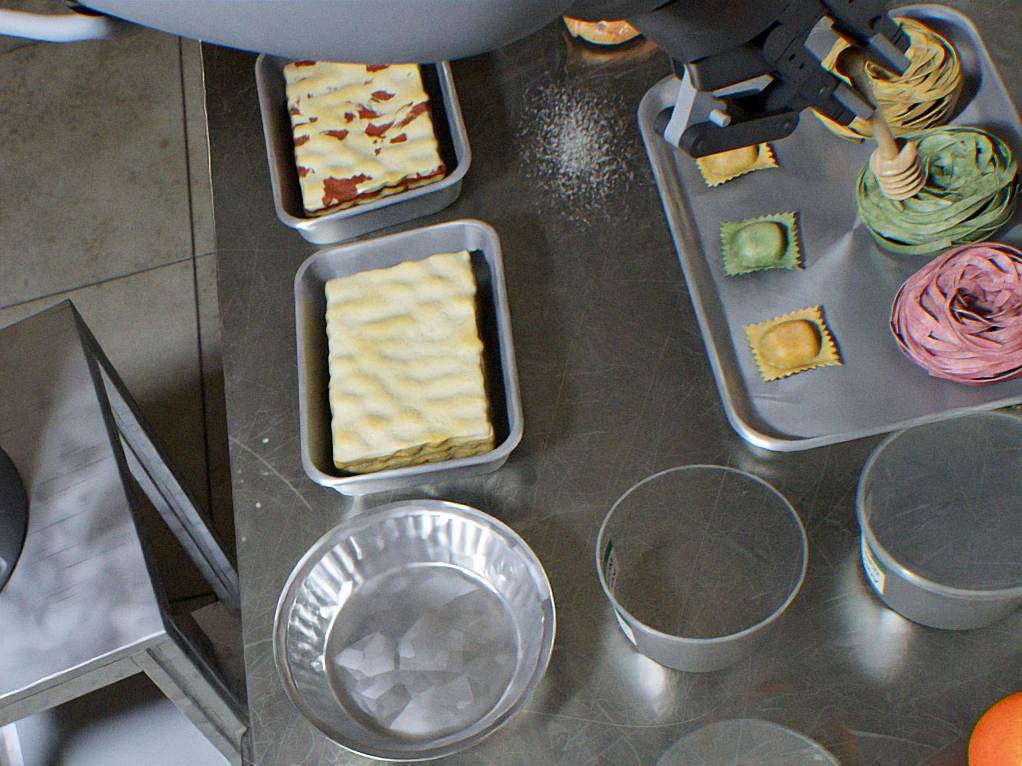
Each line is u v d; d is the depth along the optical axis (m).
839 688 0.791
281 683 0.858
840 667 0.795
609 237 0.973
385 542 0.902
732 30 0.482
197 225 2.296
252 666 0.921
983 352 0.808
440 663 0.876
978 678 0.768
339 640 0.907
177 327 2.215
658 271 0.948
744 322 0.909
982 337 0.810
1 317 2.353
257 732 0.899
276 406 1.005
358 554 0.905
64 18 0.453
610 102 1.024
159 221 2.328
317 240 1.037
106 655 1.070
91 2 0.416
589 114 1.025
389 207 1.005
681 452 0.885
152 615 1.071
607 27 1.033
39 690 1.091
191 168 2.357
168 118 2.427
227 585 1.721
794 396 0.875
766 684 0.805
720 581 0.840
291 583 0.891
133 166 2.404
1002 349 0.804
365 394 0.932
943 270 0.833
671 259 0.949
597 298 0.955
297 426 0.991
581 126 1.023
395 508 0.891
